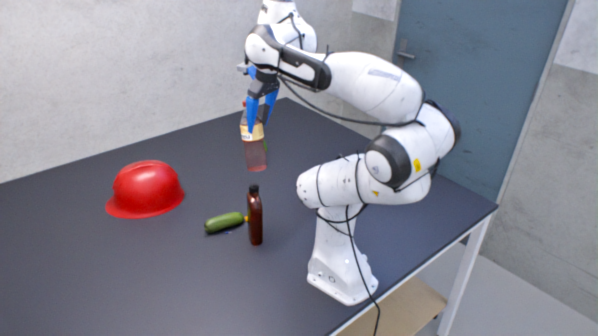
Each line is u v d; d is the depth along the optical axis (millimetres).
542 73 1981
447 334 2079
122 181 1491
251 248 1405
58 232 1443
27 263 1321
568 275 2225
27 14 1576
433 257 1456
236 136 2046
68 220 1496
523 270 2414
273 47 928
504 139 2239
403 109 805
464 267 1822
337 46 2755
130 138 2069
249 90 1147
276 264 1348
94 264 1325
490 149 2318
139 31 1875
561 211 2139
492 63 2150
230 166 1821
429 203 1642
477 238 1721
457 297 1910
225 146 1963
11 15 1545
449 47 2294
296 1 2376
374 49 2672
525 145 2162
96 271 1301
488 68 2174
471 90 2284
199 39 2084
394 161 784
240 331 1138
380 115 834
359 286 1232
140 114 2049
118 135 2021
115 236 1434
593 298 2168
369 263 1364
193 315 1177
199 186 1691
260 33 944
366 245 1434
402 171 792
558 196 2125
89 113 1886
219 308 1199
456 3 2183
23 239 1409
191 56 2095
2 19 1533
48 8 1612
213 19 2087
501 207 2383
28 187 1652
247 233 1467
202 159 1862
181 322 1157
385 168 797
